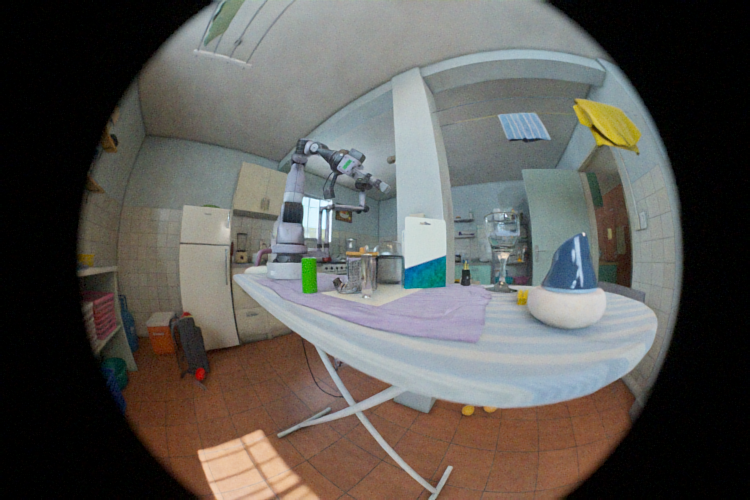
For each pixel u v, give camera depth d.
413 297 0.263
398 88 0.882
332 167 0.365
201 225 0.985
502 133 1.381
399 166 0.884
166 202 0.848
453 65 0.639
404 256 0.339
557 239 1.274
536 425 0.351
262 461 0.252
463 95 1.007
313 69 0.756
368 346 0.109
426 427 0.615
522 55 0.312
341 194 3.263
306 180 2.587
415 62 0.739
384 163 2.468
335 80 0.920
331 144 1.908
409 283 0.337
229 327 1.170
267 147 1.708
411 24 0.384
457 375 0.071
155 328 0.512
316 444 0.468
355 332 0.133
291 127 1.448
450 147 1.909
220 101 0.690
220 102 0.701
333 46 0.565
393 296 0.271
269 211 1.849
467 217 3.045
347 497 0.183
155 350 0.438
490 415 0.585
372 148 2.058
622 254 0.933
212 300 1.063
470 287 0.328
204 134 0.981
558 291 0.090
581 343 0.053
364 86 1.021
